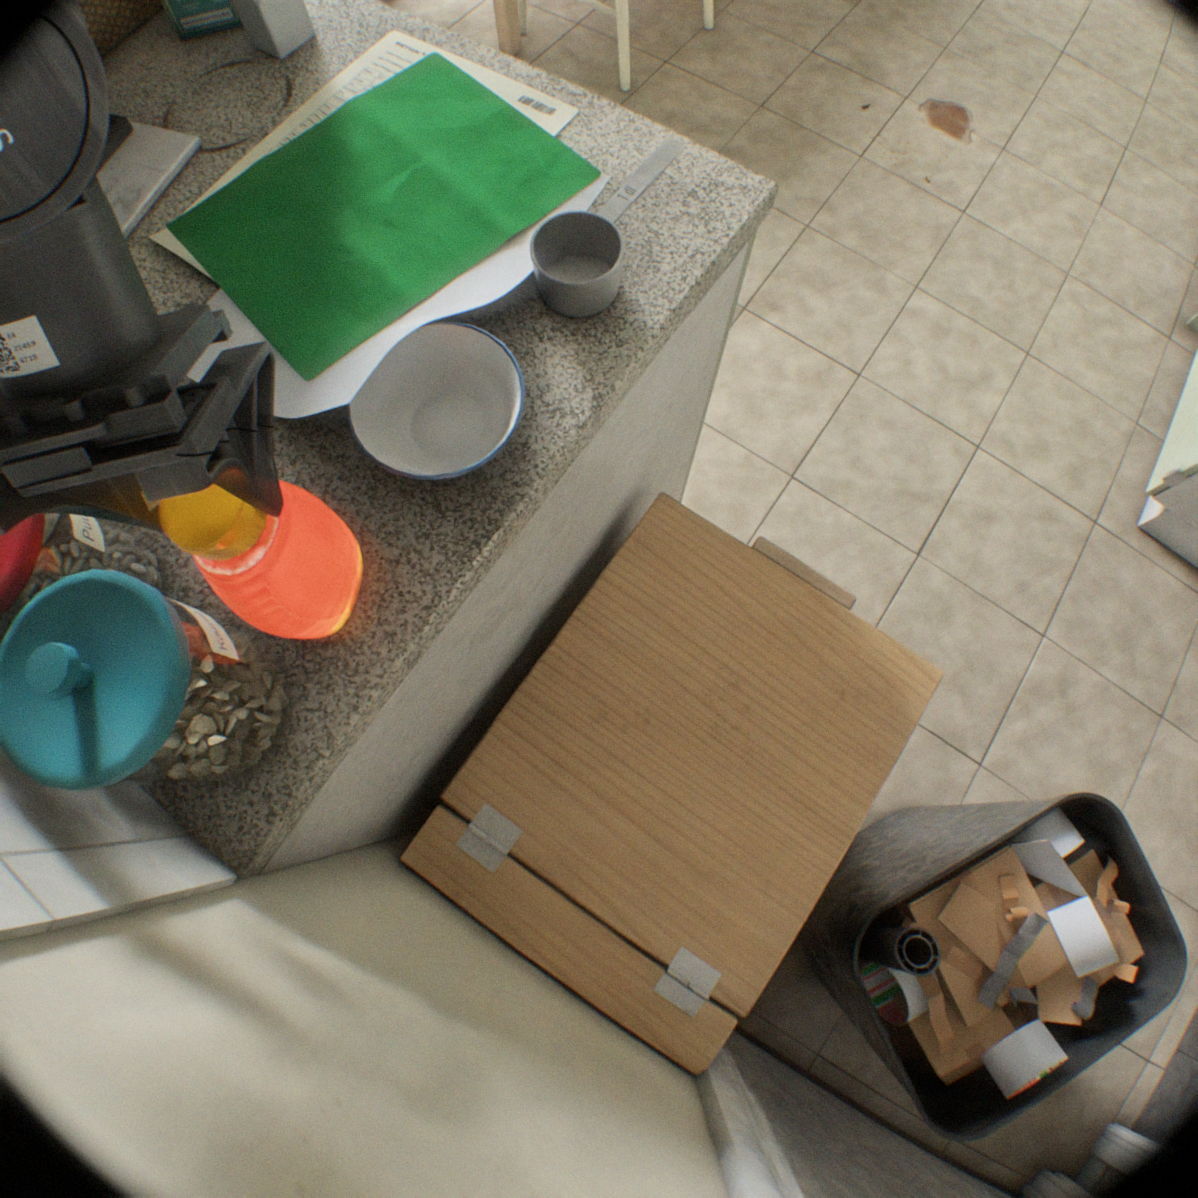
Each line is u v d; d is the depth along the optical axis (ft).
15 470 0.620
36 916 0.744
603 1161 1.150
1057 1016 2.415
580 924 2.015
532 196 1.694
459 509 1.456
